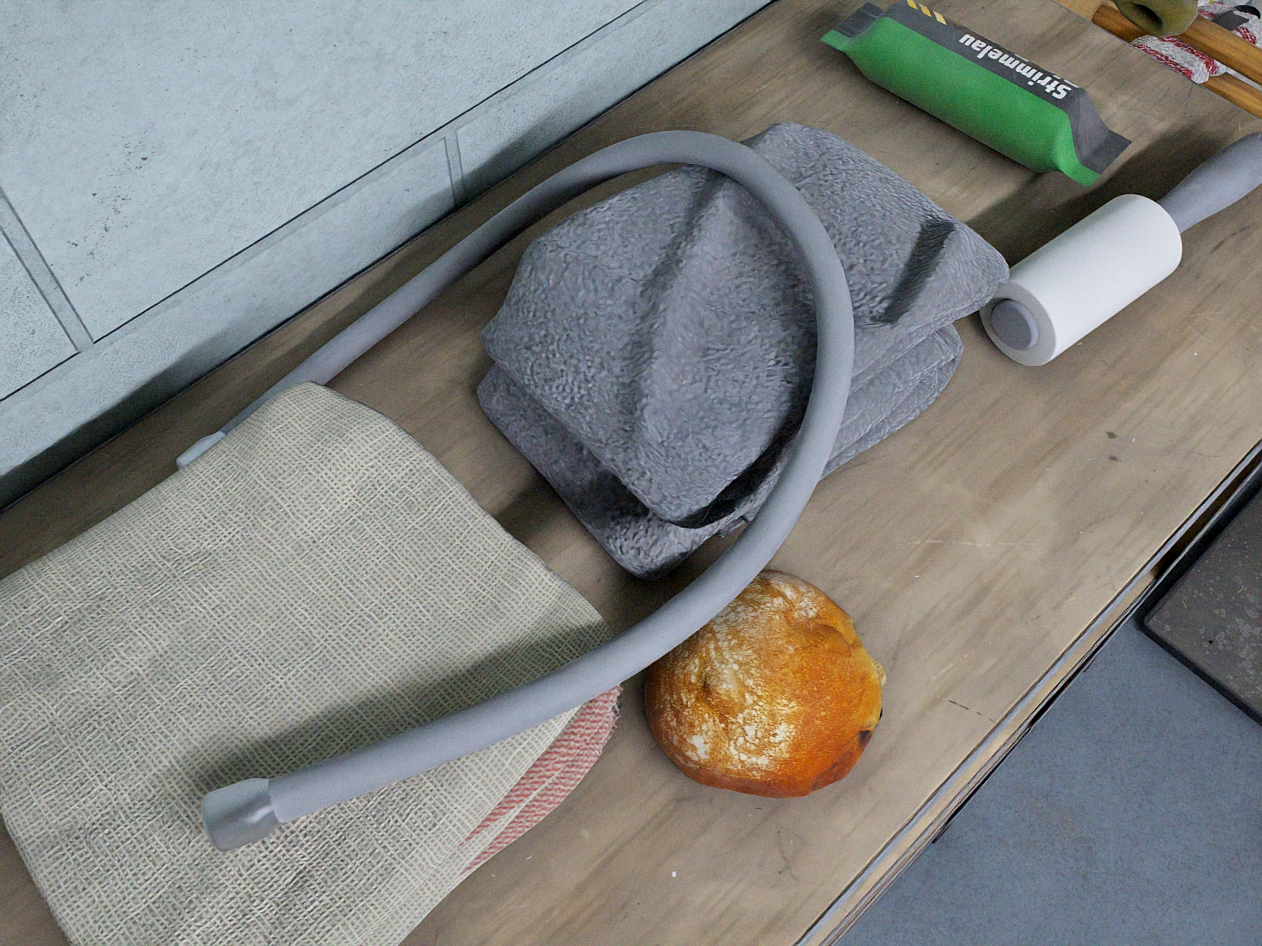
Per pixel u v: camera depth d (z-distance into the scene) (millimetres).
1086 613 577
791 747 495
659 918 503
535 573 495
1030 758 1863
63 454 619
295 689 474
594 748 516
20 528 599
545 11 664
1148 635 1963
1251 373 651
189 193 569
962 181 725
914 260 578
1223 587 2012
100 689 470
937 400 641
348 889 431
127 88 509
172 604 486
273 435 522
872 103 760
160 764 457
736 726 496
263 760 459
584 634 477
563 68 706
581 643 475
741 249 583
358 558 504
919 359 574
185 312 616
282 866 437
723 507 541
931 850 1790
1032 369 652
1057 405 640
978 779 1340
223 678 475
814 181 605
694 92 764
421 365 652
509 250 695
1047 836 1801
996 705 553
